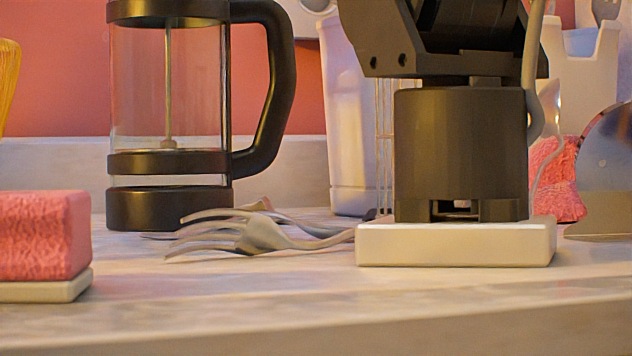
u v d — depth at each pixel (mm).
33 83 942
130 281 479
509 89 535
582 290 428
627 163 672
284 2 1018
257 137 835
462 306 390
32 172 926
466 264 519
